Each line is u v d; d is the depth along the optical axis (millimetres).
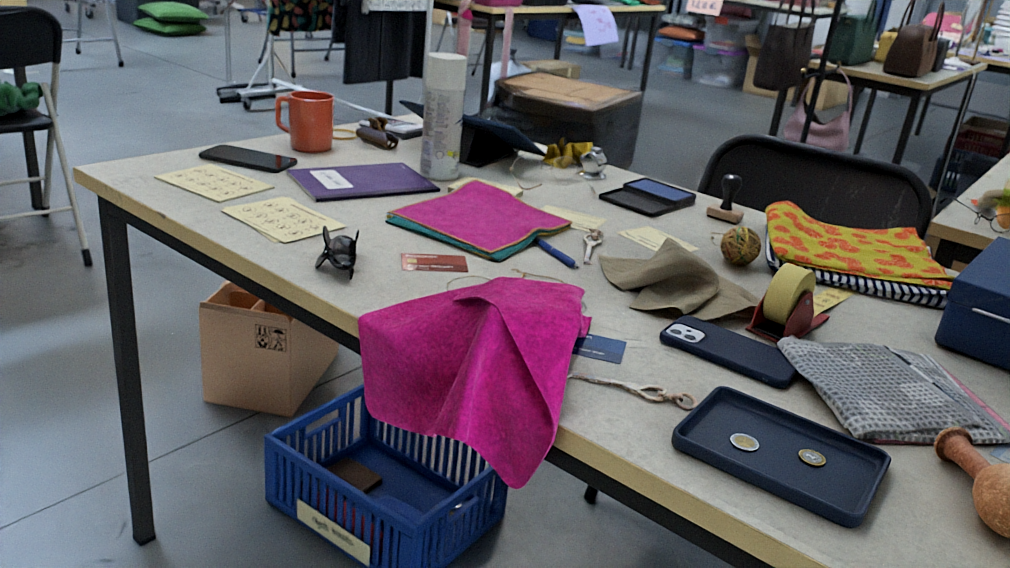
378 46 3983
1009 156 2058
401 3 4002
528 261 1104
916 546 652
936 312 1092
